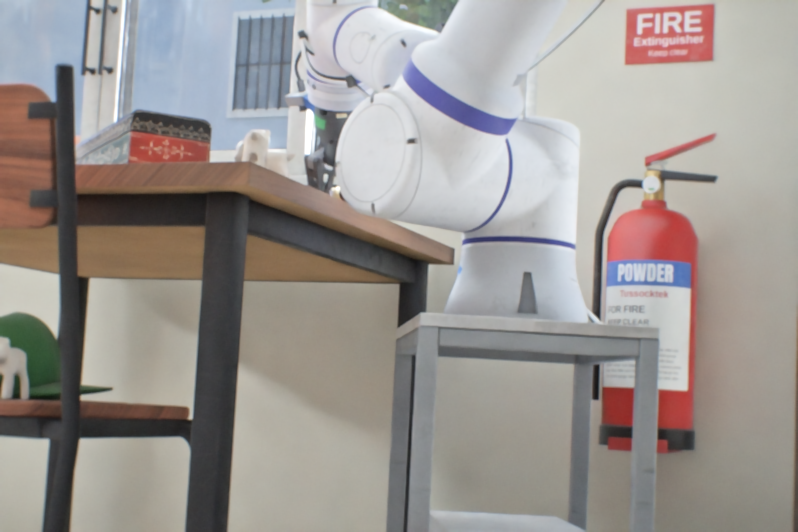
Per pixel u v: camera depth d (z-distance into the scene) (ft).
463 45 5.078
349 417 7.653
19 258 7.021
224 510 5.017
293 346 7.838
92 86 8.773
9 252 6.718
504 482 7.266
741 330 6.890
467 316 5.163
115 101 8.692
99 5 8.828
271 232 5.446
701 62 7.130
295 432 7.769
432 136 5.146
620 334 5.197
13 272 8.653
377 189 5.240
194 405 5.024
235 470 7.886
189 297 8.140
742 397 6.849
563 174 5.679
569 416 7.174
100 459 8.243
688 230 6.629
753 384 6.836
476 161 5.243
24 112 4.856
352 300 7.731
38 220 4.863
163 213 5.210
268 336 7.907
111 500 8.179
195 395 5.027
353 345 7.696
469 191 5.337
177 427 5.842
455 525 5.468
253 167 4.954
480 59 5.065
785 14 6.993
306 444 7.734
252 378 7.915
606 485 7.057
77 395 4.865
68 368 4.842
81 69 8.666
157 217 5.218
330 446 7.676
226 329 5.018
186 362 8.095
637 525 5.128
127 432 5.457
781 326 6.817
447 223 5.461
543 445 7.209
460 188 5.297
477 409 7.372
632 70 7.266
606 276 6.778
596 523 7.054
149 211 5.235
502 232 5.607
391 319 7.626
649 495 5.142
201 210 5.149
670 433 6.458
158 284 8.233
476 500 7.314
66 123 4.787
